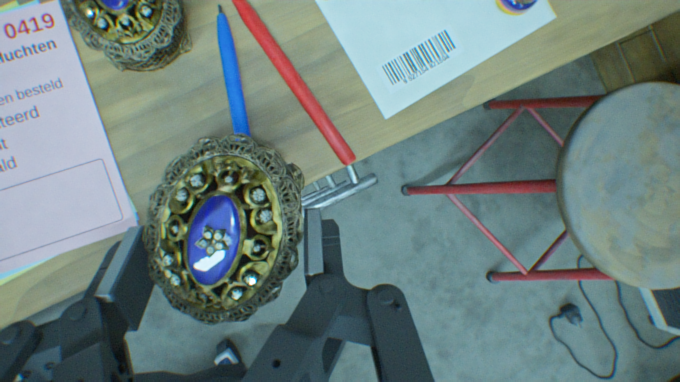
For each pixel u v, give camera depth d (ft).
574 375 3.586
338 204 3.377
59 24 0.800
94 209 0.797
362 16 0.882
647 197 1.903
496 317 3.515
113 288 0.449
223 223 0.469
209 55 0.841
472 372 3.473
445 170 3.500
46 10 0.797
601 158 1.881
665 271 1.903
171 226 0.489
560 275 2.578
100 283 0.456
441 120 0.902
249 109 0.847
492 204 3.543
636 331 3.649
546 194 3.608
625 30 0.961
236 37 0.849
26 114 0.787
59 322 0.414
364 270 3.386
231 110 0.816
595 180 1.873
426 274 3.450
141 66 0.776
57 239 0.787
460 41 0.908
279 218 0.496
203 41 0.840
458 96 0.904
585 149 1.872
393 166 3.445
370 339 0.422
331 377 3.325
